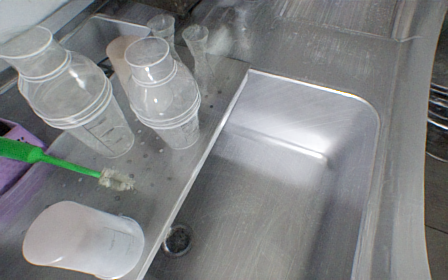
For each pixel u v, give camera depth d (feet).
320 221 1.673
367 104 1.330
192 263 1.621
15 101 1.650
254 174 1.909
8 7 1.728
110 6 2.015
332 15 1.809
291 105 1.621
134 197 1.134
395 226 0.965
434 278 3.079
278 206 1.770
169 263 1.631
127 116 1.383
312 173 1.880
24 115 1.723
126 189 1.157
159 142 1.278
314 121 1.657
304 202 1.772
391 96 1.336
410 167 1.085
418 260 0.907
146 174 1.189
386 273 0.896
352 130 1.526
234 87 1.437
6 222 1.133
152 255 1.028
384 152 1.170
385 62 1.469
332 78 1.433
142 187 1.156
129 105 1.424
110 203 1.127
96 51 2.101
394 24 1.680
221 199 1.826
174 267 1.616
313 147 1.909
